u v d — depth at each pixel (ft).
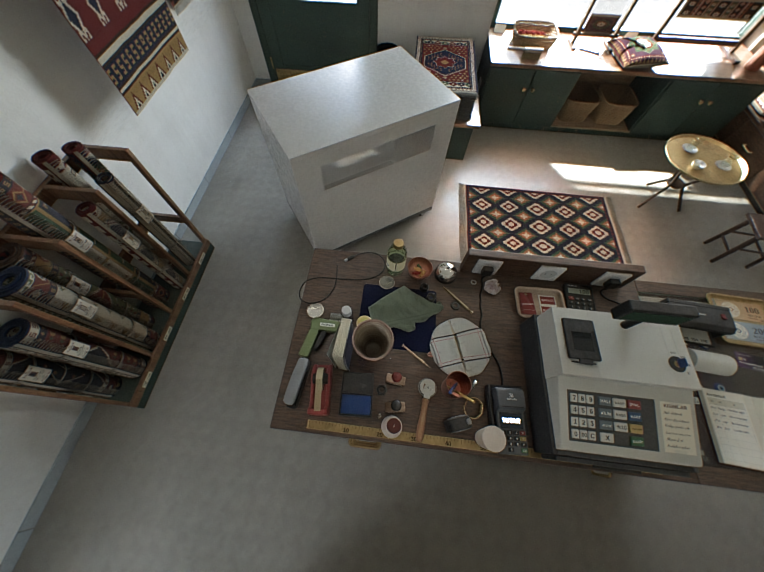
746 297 3.407
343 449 5.318
